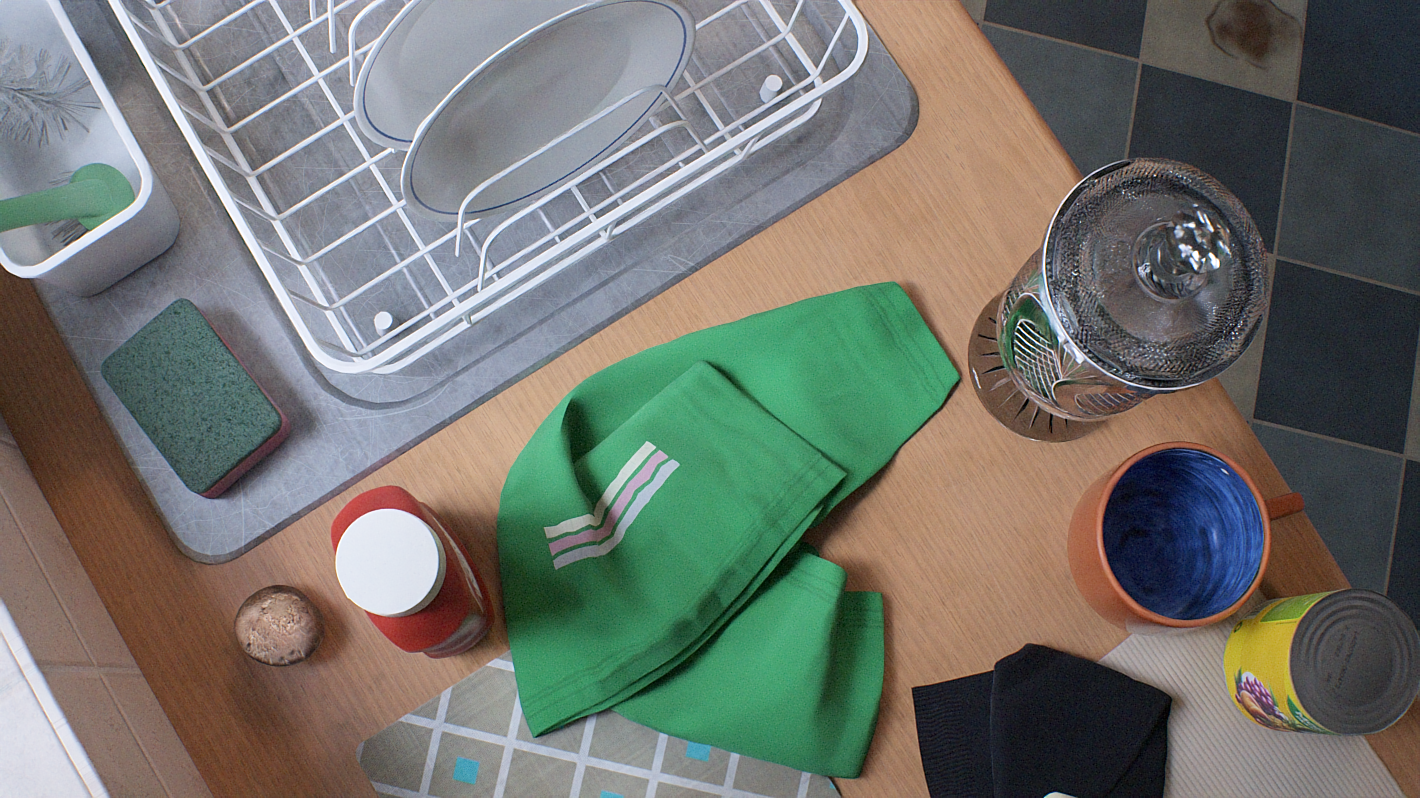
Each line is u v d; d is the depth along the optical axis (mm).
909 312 925
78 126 935
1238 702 889
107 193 887
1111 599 846
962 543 912
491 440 917
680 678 887
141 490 908
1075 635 905
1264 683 839
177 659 893
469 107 809
